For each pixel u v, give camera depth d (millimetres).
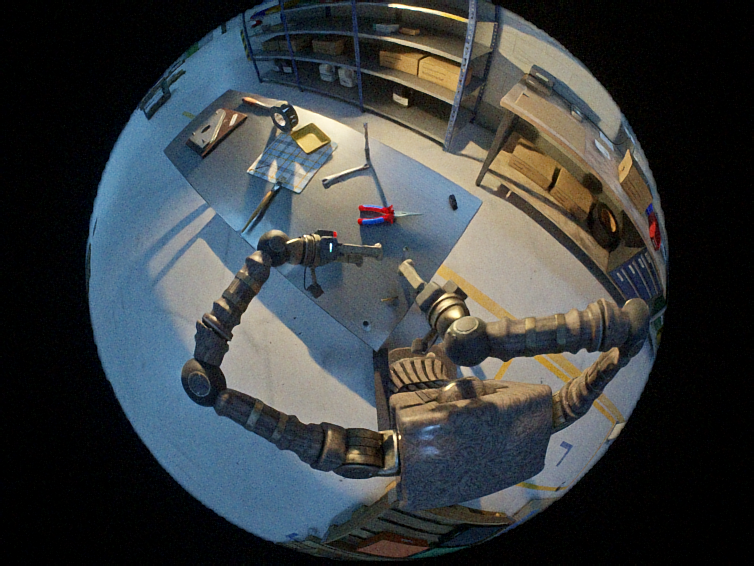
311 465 385
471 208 847
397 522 1126
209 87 2819
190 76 3467
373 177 890
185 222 1912
